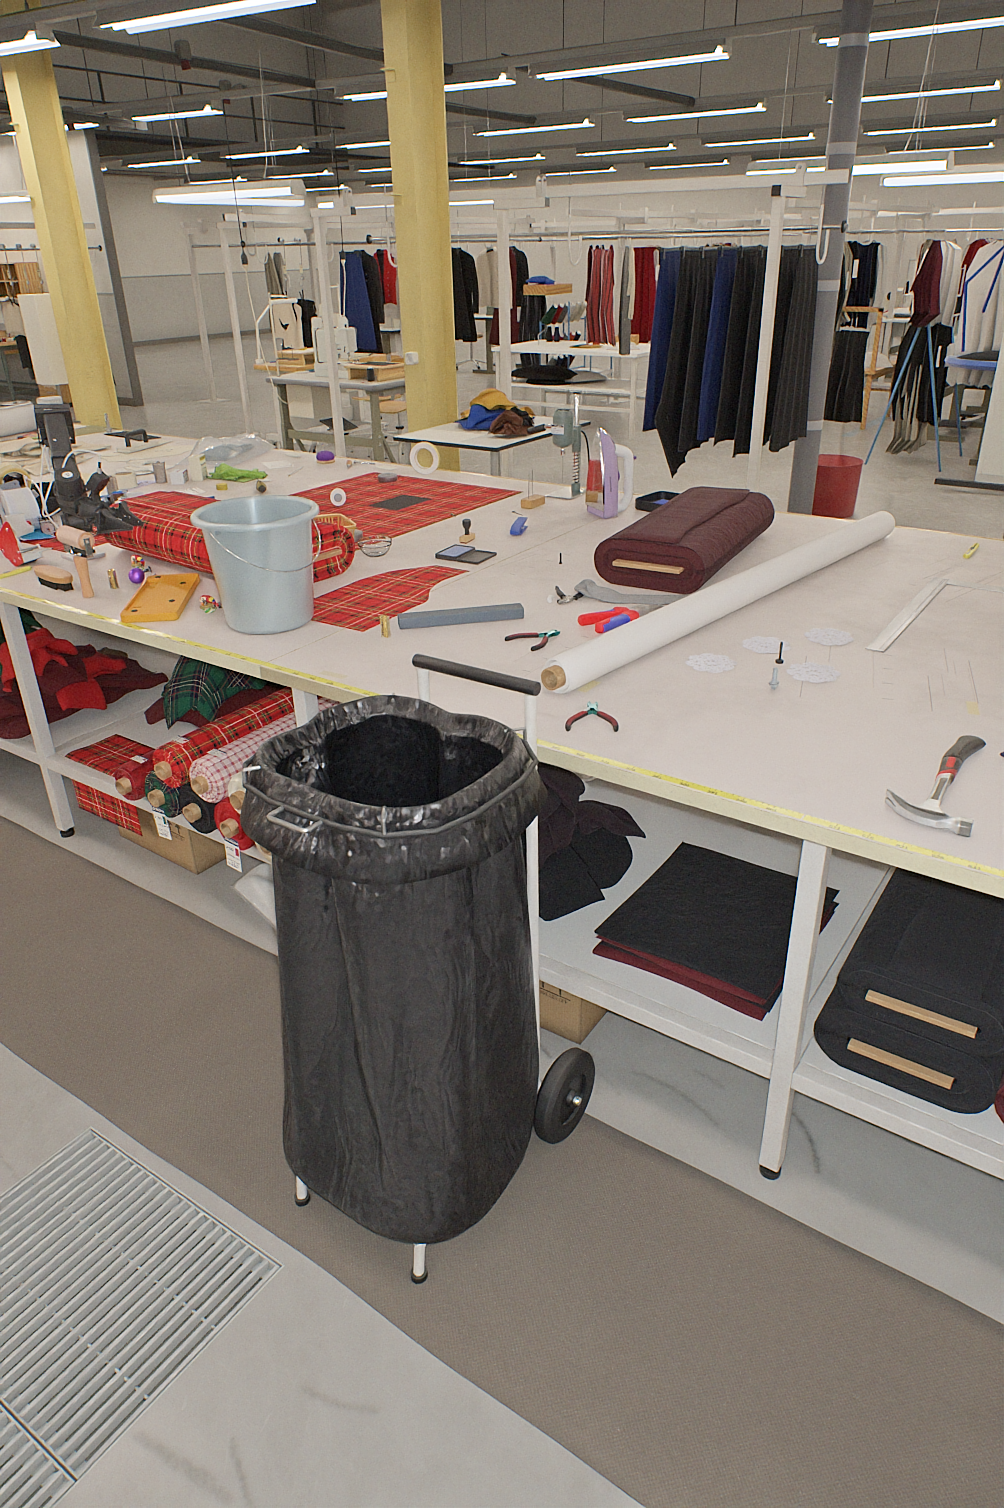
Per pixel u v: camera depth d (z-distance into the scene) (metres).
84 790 3.107
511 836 1.551
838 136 5.511
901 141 15.074
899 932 1.808
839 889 2.377
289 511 2.369
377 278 10.224
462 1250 1.866
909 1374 1.647
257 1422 1.604
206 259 20.784
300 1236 1.899
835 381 8.370
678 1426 1.582
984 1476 1.510
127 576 2.733
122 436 4.776
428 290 5.730
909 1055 1.766
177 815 2.707
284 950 1.667
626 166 18.649
